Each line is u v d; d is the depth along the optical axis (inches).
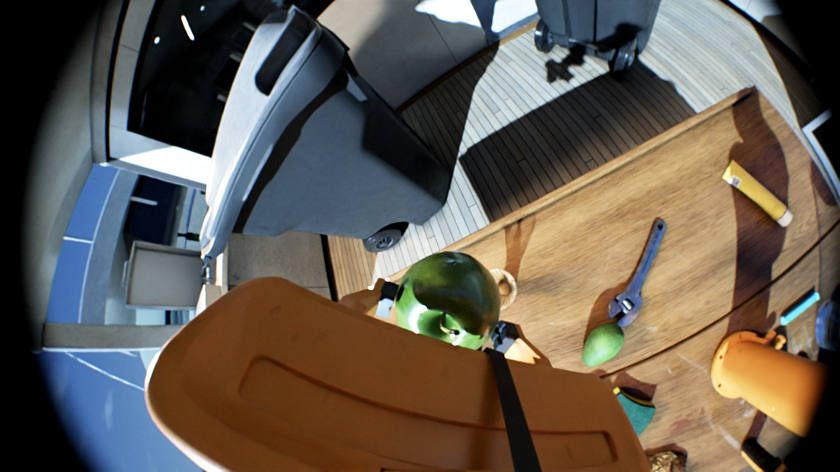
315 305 3.16
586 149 38.24
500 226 16.82
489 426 2.34
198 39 56.16
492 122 49.60
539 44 40.13
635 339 11.20
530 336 14.96
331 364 2.41
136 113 32.54
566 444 2.31
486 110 50.85
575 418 2.70
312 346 2.51
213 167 17.07
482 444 2.14
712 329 8.28
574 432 2.49
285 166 22.31
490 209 47.12
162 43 27.77
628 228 12.62
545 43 39.97
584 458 2.09
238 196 19.72
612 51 30.55
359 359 2.65
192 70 54.88
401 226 58.35
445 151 55.04
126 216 64.88
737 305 7.45
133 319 89.41
